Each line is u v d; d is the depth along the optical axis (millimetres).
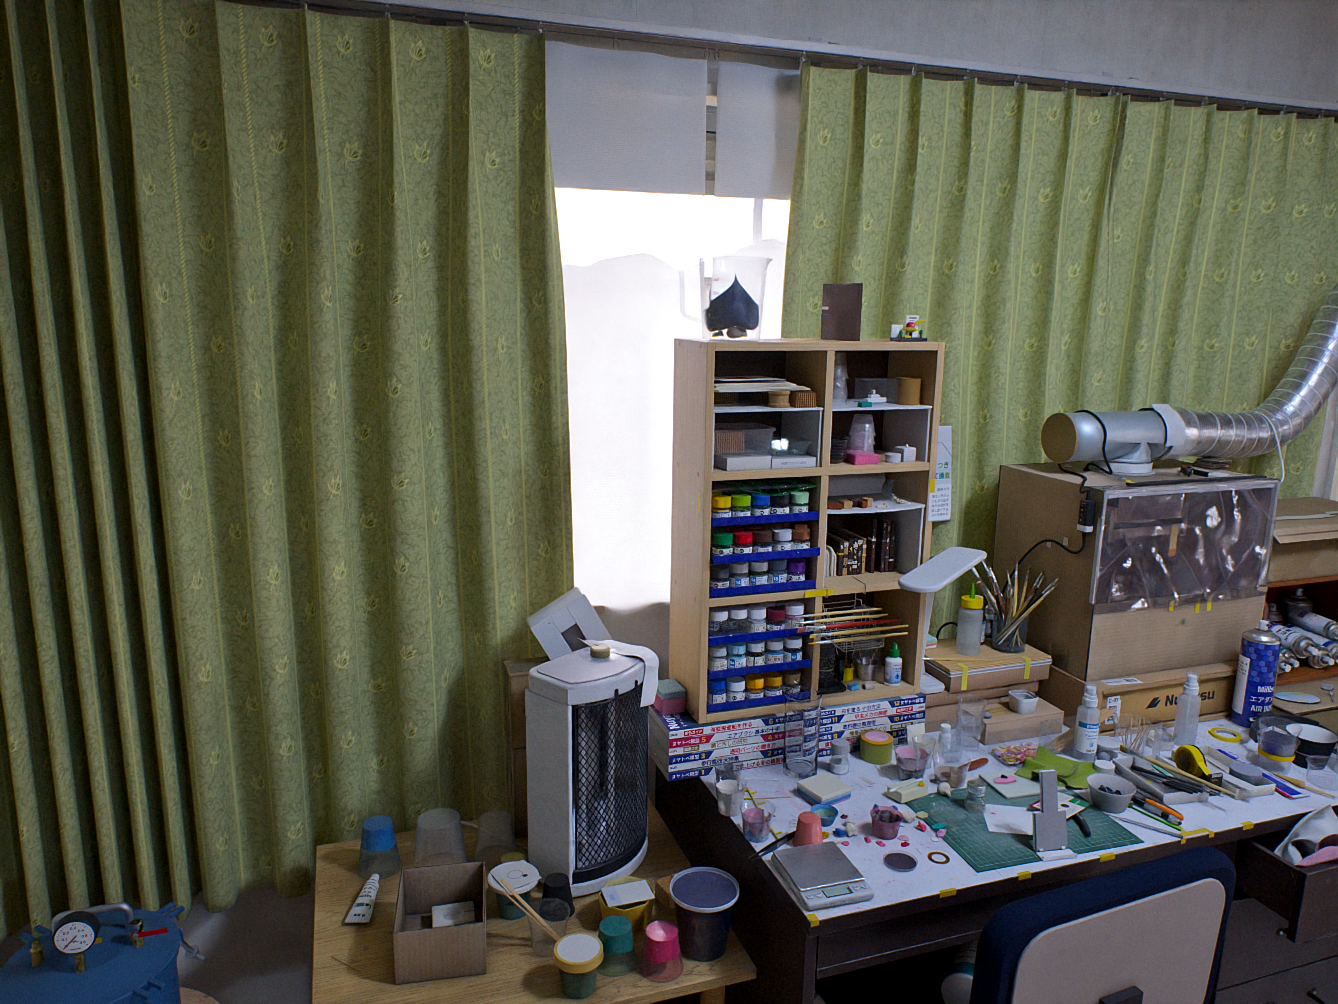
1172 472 1970
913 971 1574
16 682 1541
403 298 1617
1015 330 2118
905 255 1923
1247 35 2222
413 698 1763
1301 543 2056
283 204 1579
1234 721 1893
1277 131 2220
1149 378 2270
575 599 1712
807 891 1311
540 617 1716
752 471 1587
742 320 1567
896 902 1316
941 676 1848
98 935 1353
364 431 1705
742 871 1499
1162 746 1777
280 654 1670
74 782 1610
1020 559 1954
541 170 1666
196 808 1673
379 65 1570
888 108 1895
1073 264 2134
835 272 1917
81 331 1465
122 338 1489
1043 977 1192
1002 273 2018
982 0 1981
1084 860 1422
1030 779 1647
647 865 1667
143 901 1658
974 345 2084
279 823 1723
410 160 1621
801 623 1649
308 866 1773
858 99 1851
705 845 1655
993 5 1991
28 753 1573
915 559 1751
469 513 1776
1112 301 2192
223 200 1517
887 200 1939
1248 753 1775
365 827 1618
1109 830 1501
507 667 1721
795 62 1874
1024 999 1188
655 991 1363
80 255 1460
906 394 1687
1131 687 1820
